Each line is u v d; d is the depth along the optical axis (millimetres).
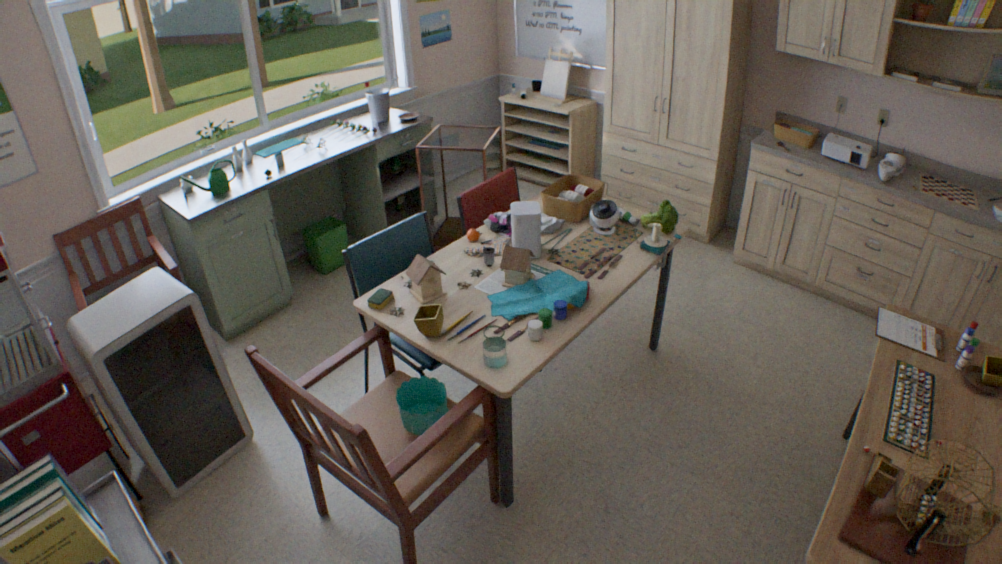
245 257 3055
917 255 2647
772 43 3232
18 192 2341
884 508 1225
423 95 4384
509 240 2529
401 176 4064
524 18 4474
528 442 2518
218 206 2778
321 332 3250
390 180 4014
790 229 3195
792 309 3211
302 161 3195
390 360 2244
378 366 2988
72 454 1898
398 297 2201
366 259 2395
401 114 3762
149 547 1090
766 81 3396
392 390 2174
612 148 3986
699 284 3479
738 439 2432
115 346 1829
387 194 3814
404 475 1834
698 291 3417
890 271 2813
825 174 2876
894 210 2650
